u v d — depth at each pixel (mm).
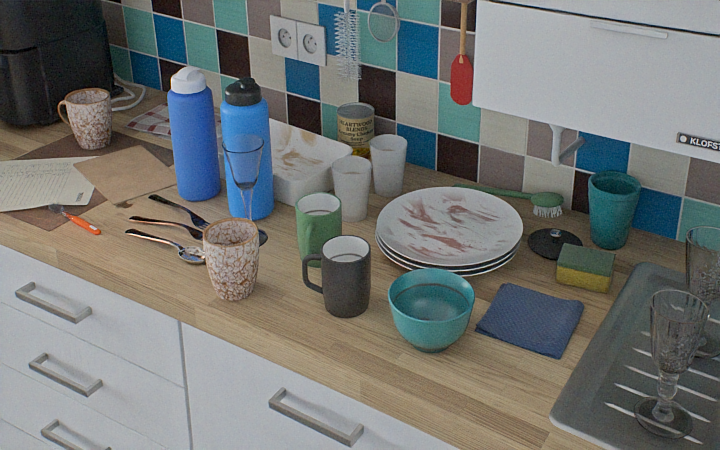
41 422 1804
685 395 1213
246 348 1341
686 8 1047
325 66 1860
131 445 1653
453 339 1244
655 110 1109
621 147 1556
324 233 1439
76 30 1968
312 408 1336
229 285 1362
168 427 1568
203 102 1600
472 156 1734
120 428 1654
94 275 1493
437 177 1771
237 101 1514
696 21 1046
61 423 1763
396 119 1807
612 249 1528
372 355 1268
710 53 1050
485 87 1229
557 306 1368
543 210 1638
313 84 1896
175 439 1568
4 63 1858
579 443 1122
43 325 1674
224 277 1354
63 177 1754
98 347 1604
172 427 1561
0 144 1889
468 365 1250
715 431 1155
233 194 1583
